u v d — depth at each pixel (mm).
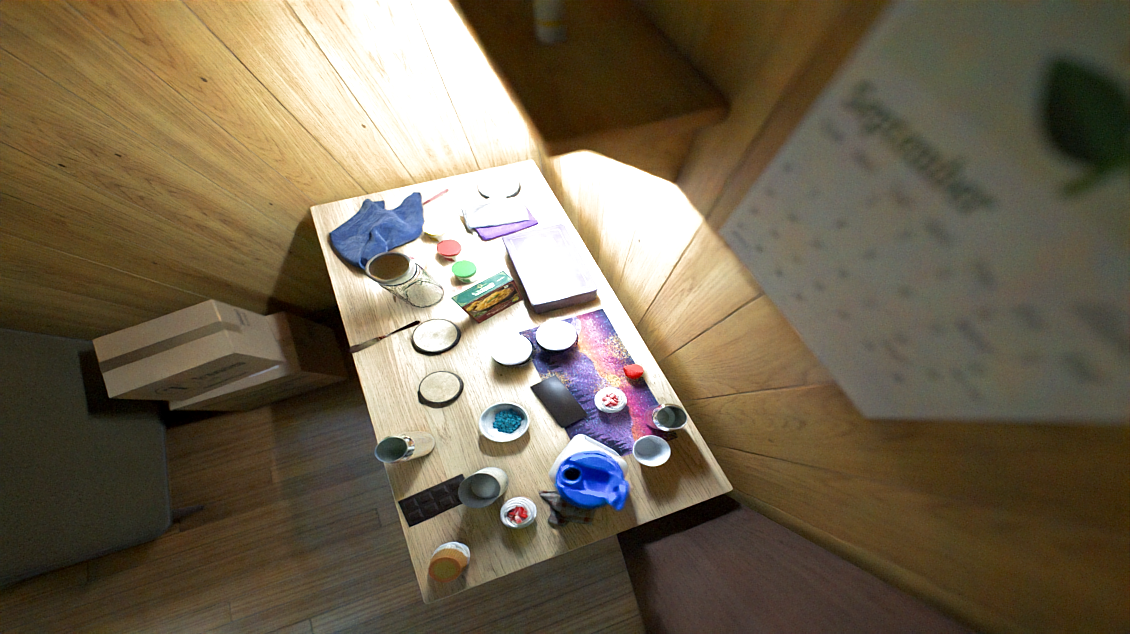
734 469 746
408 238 887
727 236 387
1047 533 232
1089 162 144
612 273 917
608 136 295
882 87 196
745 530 633
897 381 274
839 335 306
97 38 541
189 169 775
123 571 1223
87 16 516
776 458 546
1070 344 174
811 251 292
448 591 633
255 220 963
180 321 1088
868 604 379
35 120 613
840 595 404
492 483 697
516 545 663
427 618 1196
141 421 1198
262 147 778
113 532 1009
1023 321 187
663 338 777
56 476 955
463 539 664
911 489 322
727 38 281
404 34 657
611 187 650
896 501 346
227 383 1204
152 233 903
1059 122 146
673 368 811
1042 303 177
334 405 1451
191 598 1200
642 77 315
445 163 975
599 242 896
